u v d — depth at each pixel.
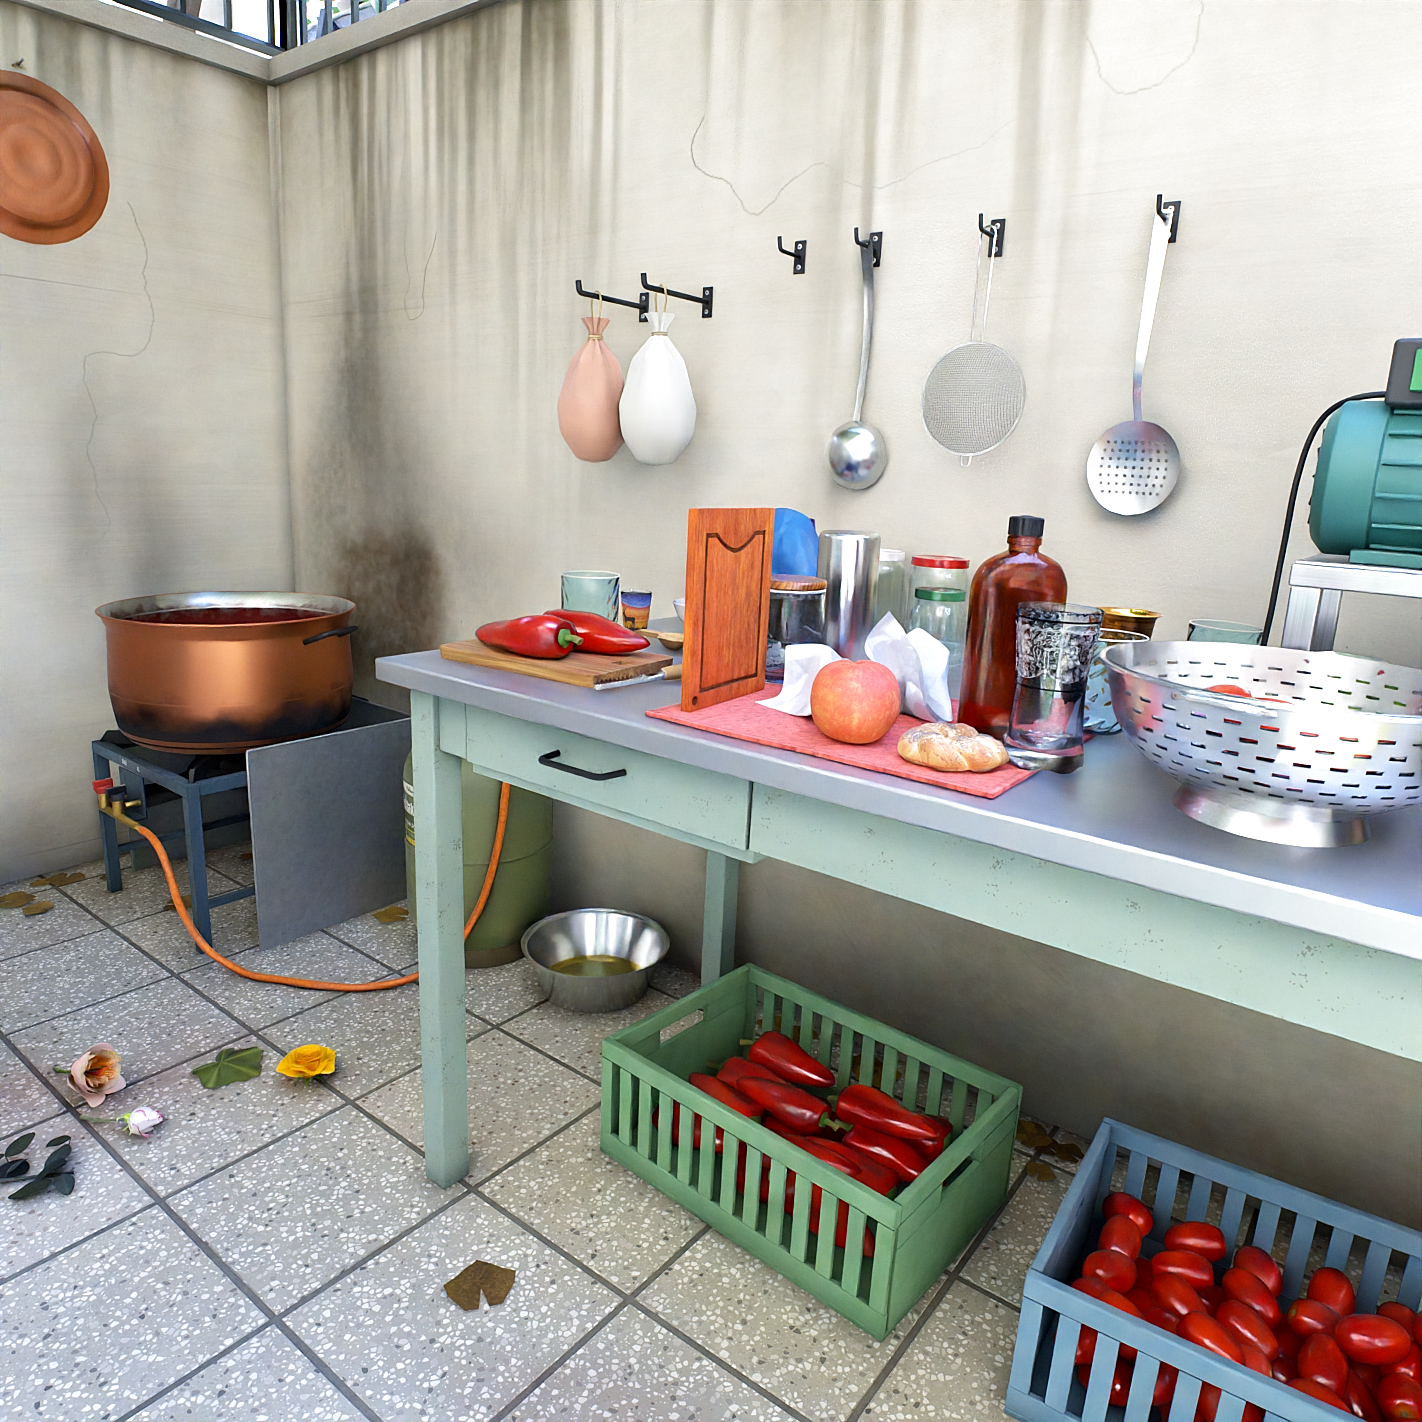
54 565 2.241
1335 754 0.646
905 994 1.729
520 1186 1.405
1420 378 0.860
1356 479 0.890
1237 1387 0.932
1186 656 0.894
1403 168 1.129
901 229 1.514
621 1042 1.459
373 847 2.208
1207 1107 1.440
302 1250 1.267
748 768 0.901
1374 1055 1.295
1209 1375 0.946
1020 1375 1.066
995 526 1.500
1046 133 1.363
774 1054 1.584
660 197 1.777
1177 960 0.734
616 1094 1.479
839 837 0.901
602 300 1.752
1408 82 1.113
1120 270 1.335
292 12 2.482
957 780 0.823
